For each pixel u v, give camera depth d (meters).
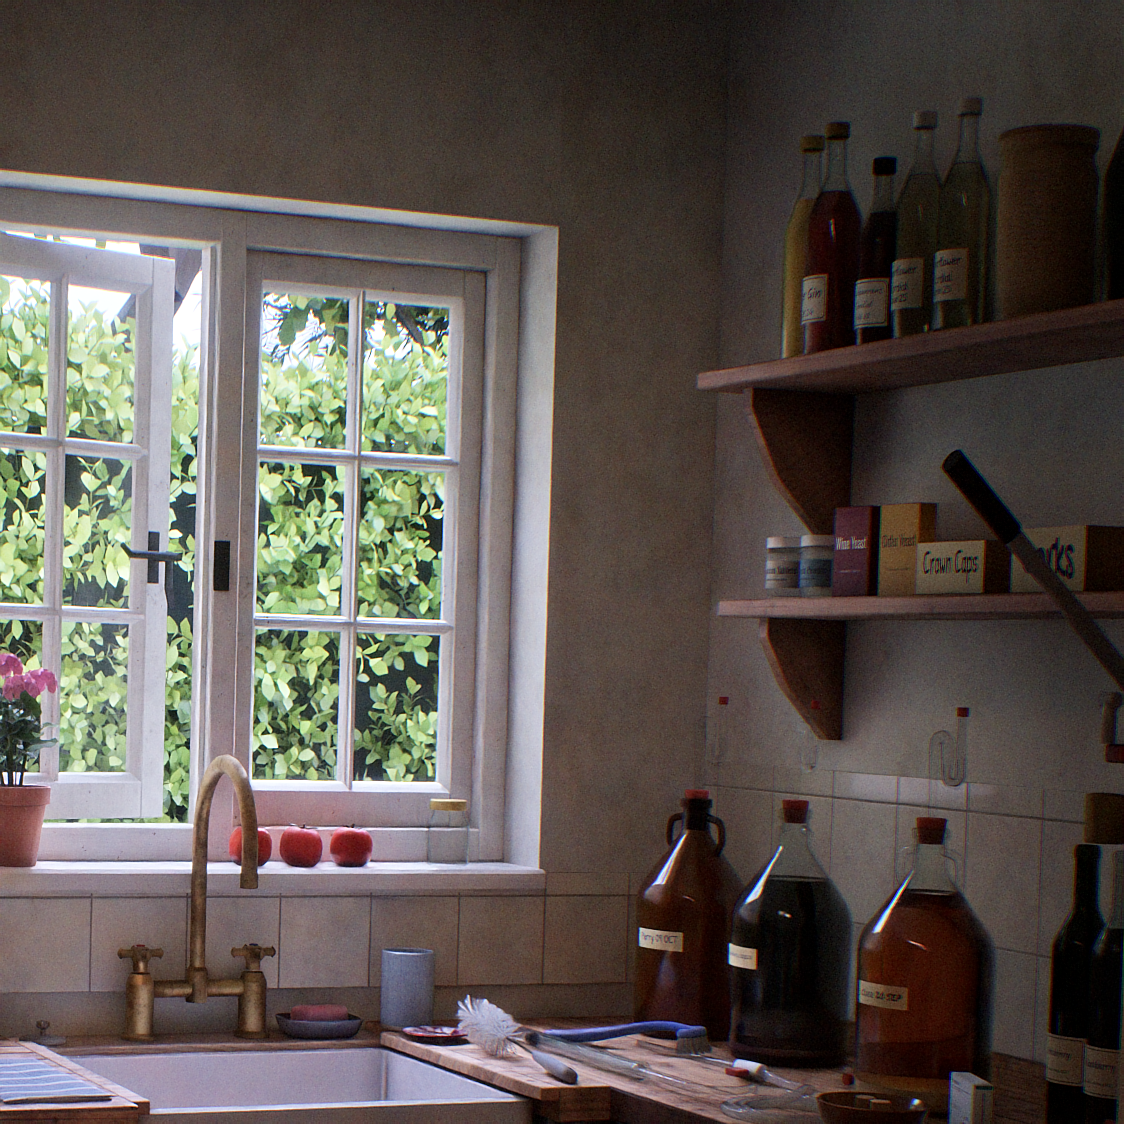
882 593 3.455
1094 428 3.206
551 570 3.928
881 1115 2.912
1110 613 2.952
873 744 3.632
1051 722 3.280
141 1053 3.617
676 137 3.962
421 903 3.873
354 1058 3.702
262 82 3.716
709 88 3.978
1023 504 3.332
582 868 3.976
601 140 3.916
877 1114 2.912
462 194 3.839
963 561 3.236
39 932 3.661
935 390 3.504
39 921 3.660
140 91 3.651
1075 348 3.095
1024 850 3.316
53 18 3.600
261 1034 3.713
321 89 3.749
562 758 3.953
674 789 4.026
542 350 3.944
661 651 4.004
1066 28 3.258
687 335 3.989
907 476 3.561
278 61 3.723
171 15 3.661
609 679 3.974
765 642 3.659
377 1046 3.747
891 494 3.595
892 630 3.592
